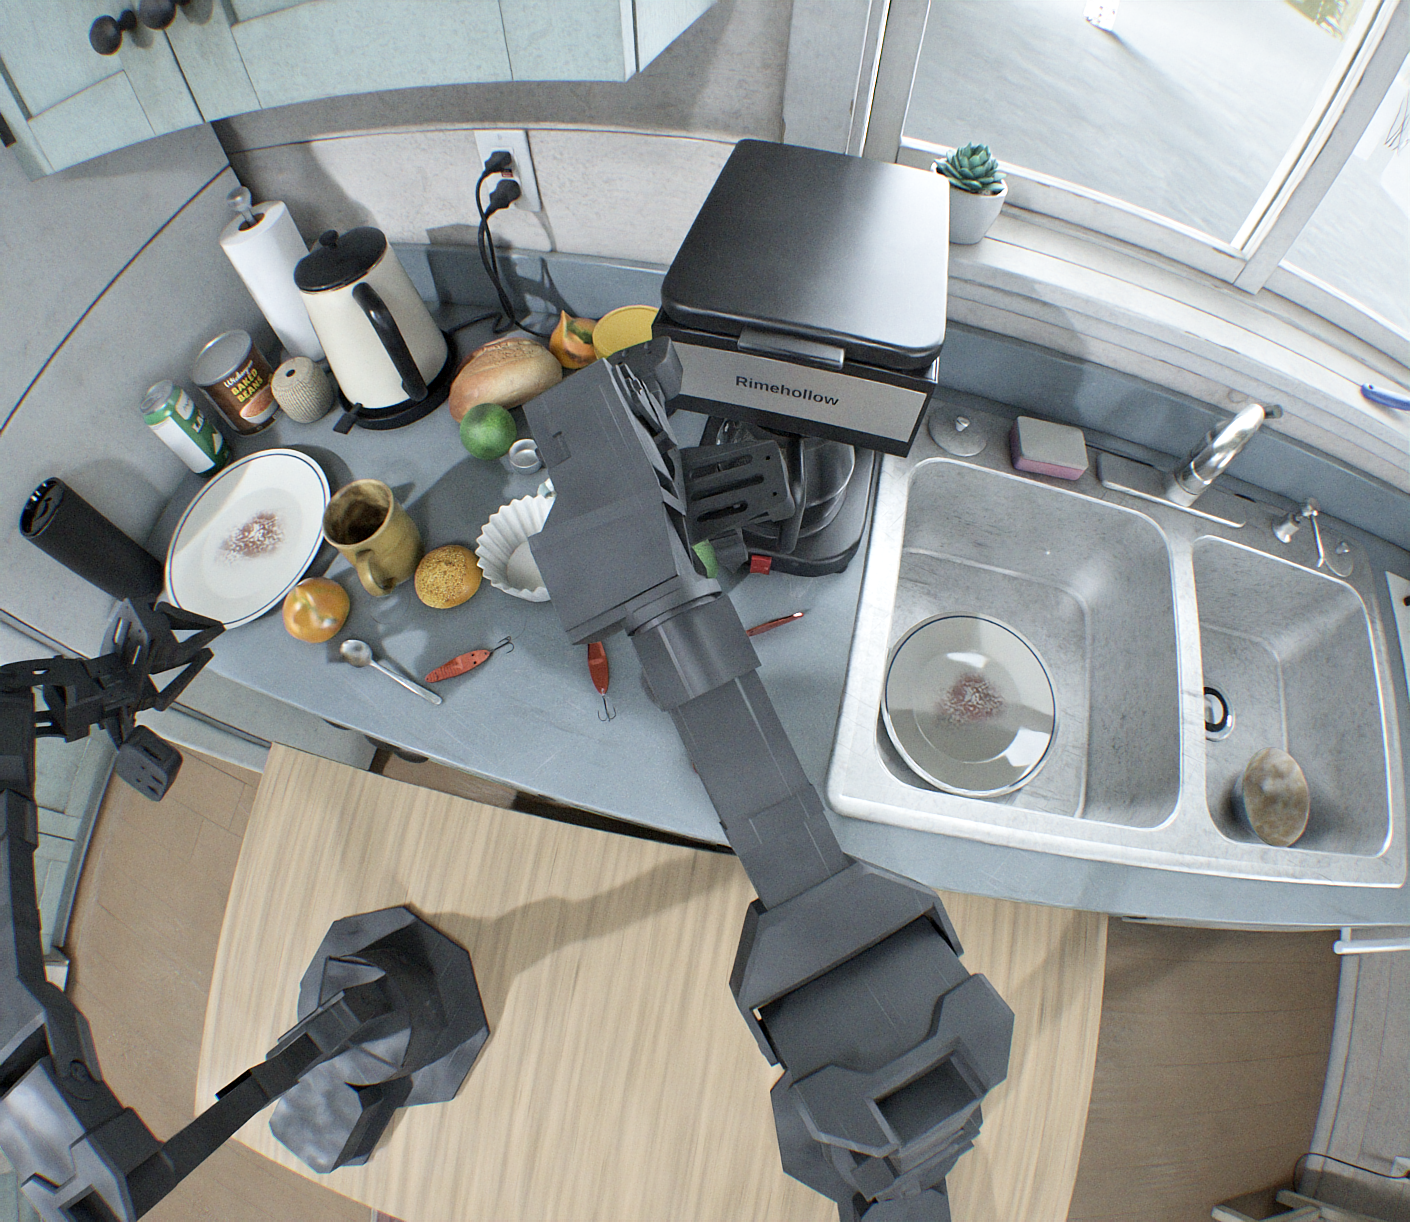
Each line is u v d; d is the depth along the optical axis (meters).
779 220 0.444
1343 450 0.669
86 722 0.336
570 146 0.624
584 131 0.605
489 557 0.639
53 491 0.476
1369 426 0.559
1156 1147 1.059
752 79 0.519
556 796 0.575
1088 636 0.871
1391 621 0.684
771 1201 0.460
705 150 0.604
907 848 0.563
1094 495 0.742
